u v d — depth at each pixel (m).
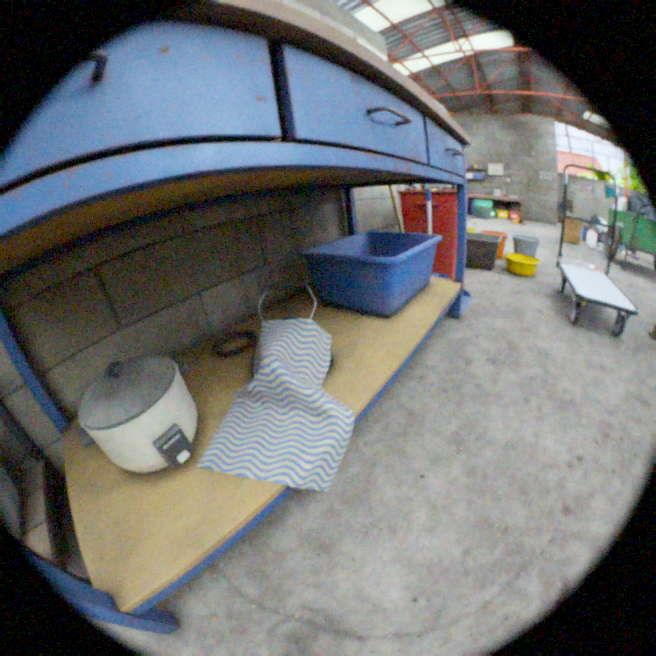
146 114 0.132
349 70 0.266
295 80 0.215
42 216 0.107
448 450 0.593
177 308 0.817
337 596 0.338
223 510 0.358
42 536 0.272
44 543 0.259
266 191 0.886
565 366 0.739
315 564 0.402
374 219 1.582
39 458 0.471
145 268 0.696
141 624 0.198
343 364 0.678
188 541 0.305
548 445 0.506
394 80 0.308
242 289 1.000
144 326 0.741
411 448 0.624
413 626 0.258
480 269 1.822
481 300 1.328
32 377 0.439
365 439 0.678
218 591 0.349
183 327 0.851
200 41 0.126
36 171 0.089
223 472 0.426
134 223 0.586
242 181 0.498
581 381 0.651
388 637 0.249
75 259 0.523
